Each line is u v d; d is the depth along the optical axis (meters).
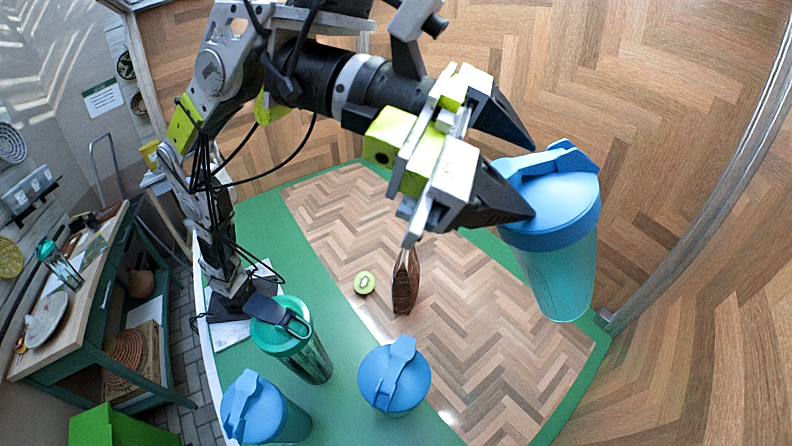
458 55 0.588
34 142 0.514
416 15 0.112
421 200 0.128
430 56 0.667
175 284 1.499
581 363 0.436
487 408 0.397
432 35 0.128
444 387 0.440
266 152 0.920
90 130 0.924
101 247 0.715
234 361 0.463
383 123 0.128
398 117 0.133
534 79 0.457
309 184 1.034
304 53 0.147
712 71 0.154
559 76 0.405
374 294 0.621
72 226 0.773
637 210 0.374
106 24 0.648
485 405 0.403
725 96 0.152
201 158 0.222
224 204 0.323
